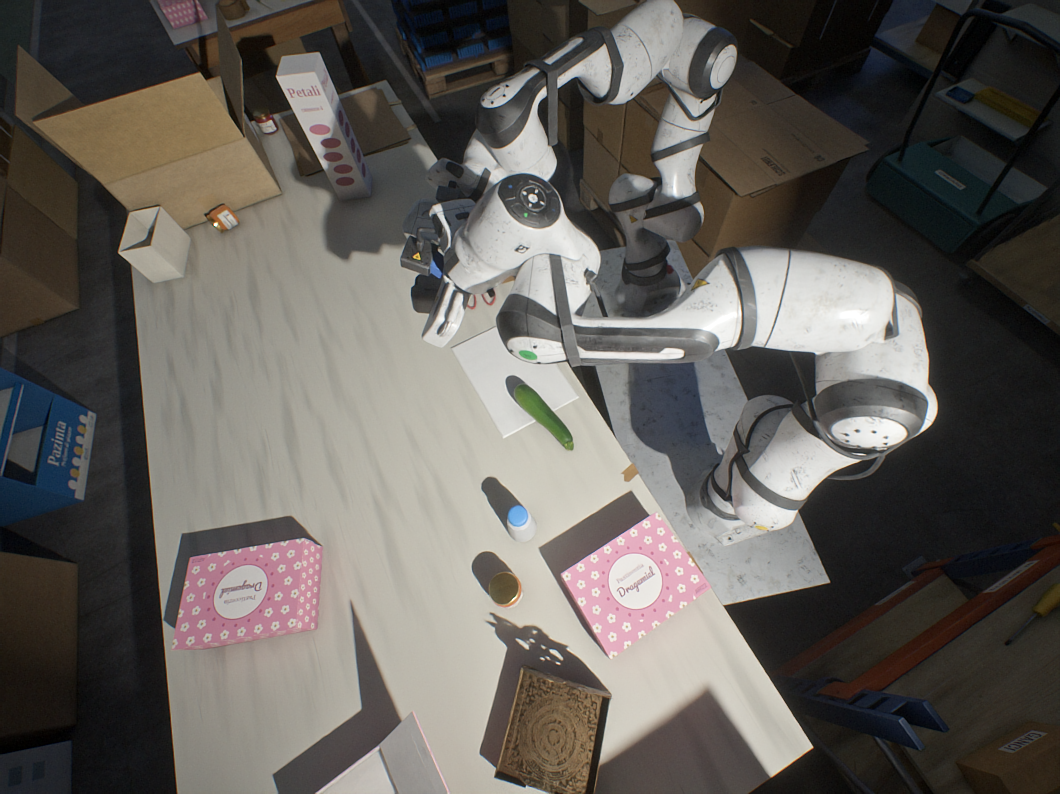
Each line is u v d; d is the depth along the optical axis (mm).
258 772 783
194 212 1415
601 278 1493
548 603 888
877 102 3048
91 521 1918
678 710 798
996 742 952
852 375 497
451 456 1041
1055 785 843
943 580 1526
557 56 740
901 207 2470
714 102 968
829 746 1333
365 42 3732
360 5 4049
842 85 3157
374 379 1149
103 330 2408
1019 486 1818
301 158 1582
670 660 834
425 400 1113
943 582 1523
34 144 2748
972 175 2343
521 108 717
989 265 2141
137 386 2230
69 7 4292
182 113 1202
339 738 800
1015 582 1102
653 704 803
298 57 1190
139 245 1318
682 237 1117
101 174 1230
